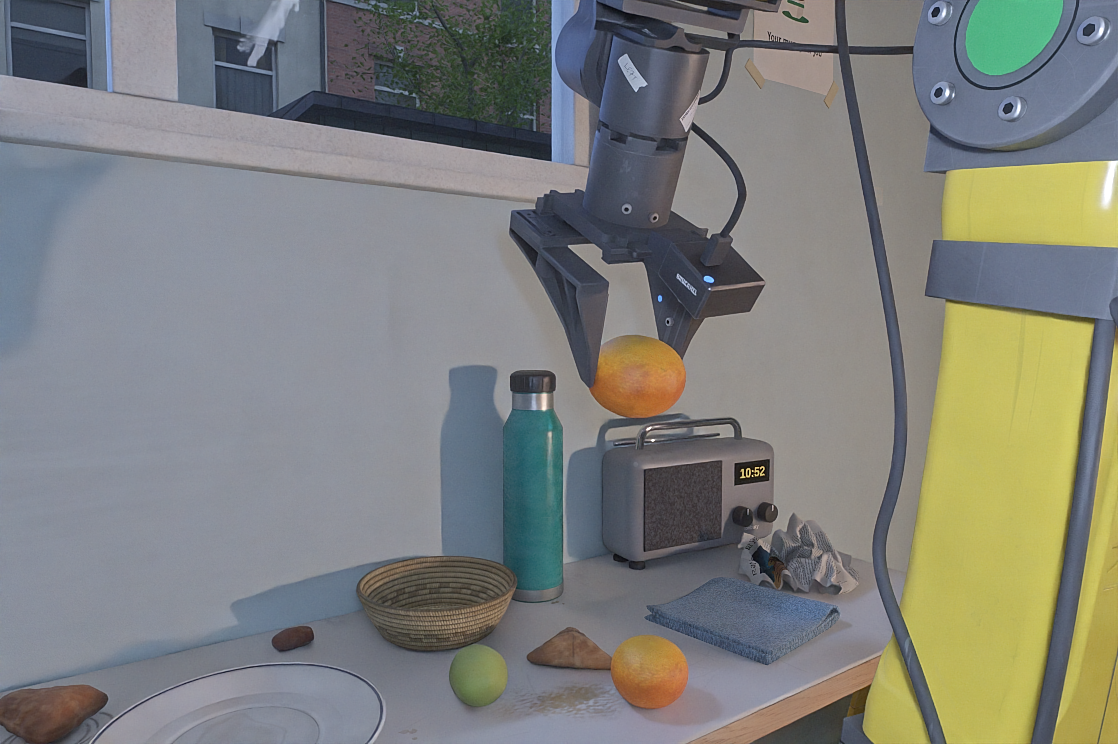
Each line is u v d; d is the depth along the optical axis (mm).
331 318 792
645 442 1025
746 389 1184
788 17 1200
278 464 766
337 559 807
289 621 780
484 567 831
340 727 565
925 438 1509
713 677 662
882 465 1422
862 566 971
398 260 833
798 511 1277
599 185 450
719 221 1130
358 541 820
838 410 1331
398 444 843
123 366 682
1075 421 199
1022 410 212
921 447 1502
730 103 1133
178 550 715
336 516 805
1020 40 188
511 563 847
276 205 754
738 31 418
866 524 1399
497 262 907
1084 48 174
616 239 439
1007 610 217
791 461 1259
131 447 688
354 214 801
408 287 841
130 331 684
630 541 943
